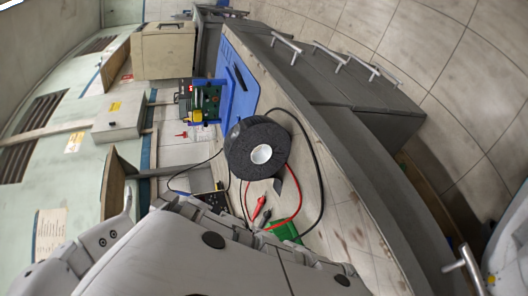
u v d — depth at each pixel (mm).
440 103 605
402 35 688
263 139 218
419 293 94
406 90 757
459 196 544
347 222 165
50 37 917
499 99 331
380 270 127
